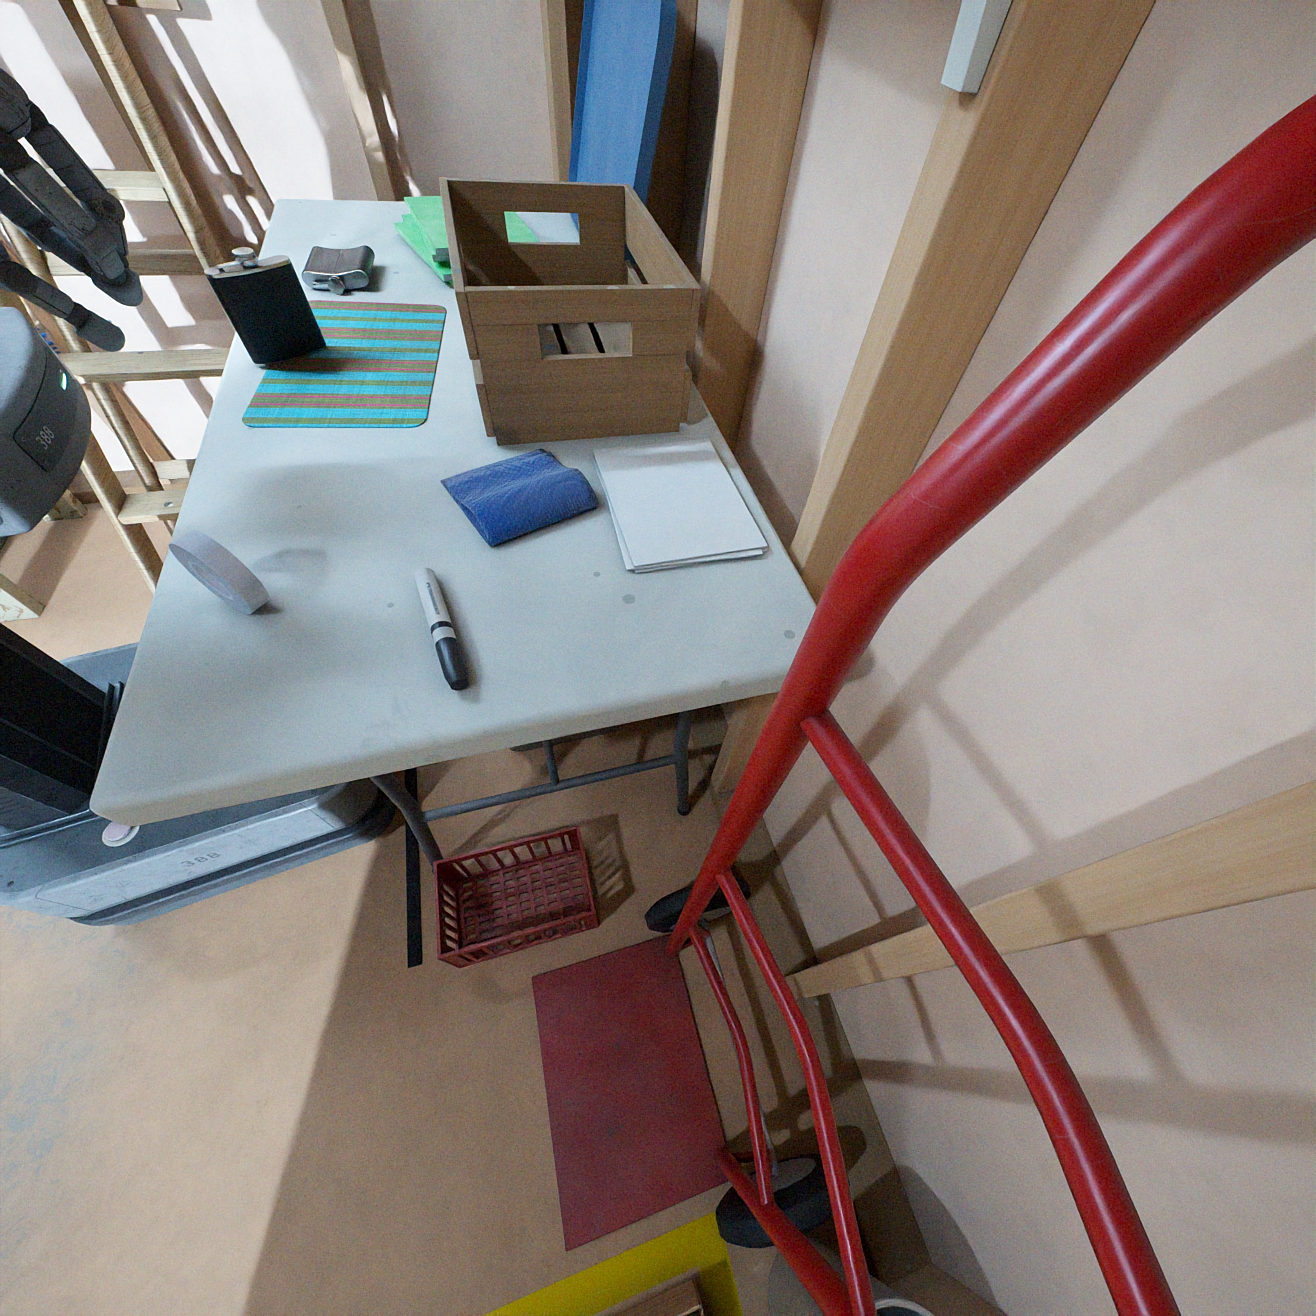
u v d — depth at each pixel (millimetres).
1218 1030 355
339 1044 894
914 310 392
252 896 1004
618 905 1057
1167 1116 400
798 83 573
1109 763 392
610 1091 889
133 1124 817
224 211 1186
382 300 808
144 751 393
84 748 834
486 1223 795
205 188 1151
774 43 543
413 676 451
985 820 523
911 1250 794
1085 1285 509
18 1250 736
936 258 366
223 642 451
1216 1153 370
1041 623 425
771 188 641
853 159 530
